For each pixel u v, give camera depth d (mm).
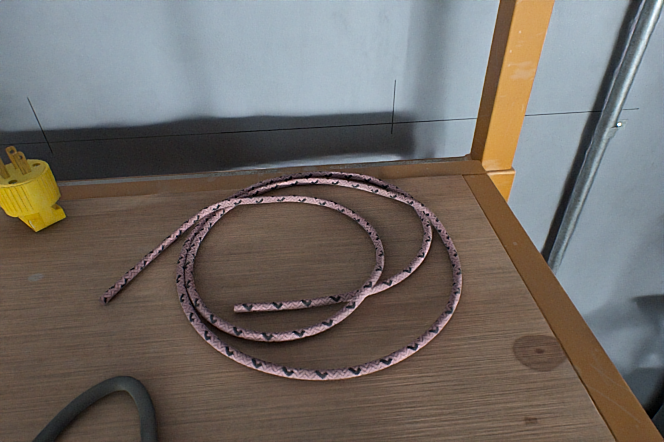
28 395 254
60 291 314
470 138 595
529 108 577
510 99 409
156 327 288
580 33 525
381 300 303
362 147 588
